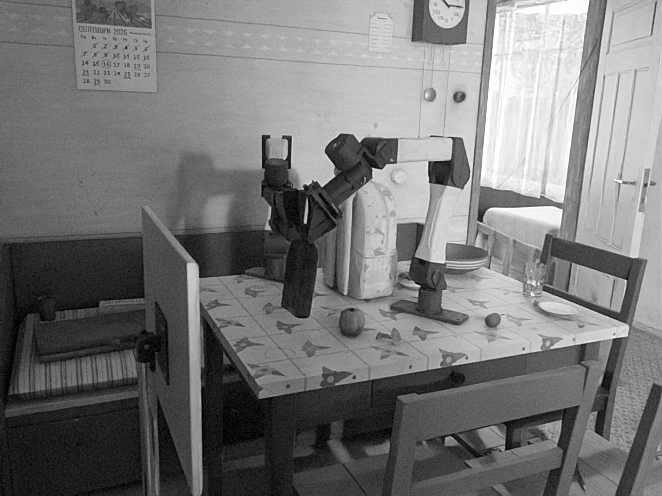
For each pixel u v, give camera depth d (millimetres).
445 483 983
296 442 2233
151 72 2402
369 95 2817
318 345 1349
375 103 2839
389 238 1638
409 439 901
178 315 620
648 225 3544
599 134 3283
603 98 3252
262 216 2738
